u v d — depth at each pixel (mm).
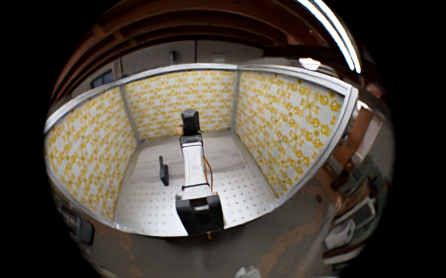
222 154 917
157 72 643
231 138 1115
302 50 754
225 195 622
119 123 636
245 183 695
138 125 913
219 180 711
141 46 988
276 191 603
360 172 804
